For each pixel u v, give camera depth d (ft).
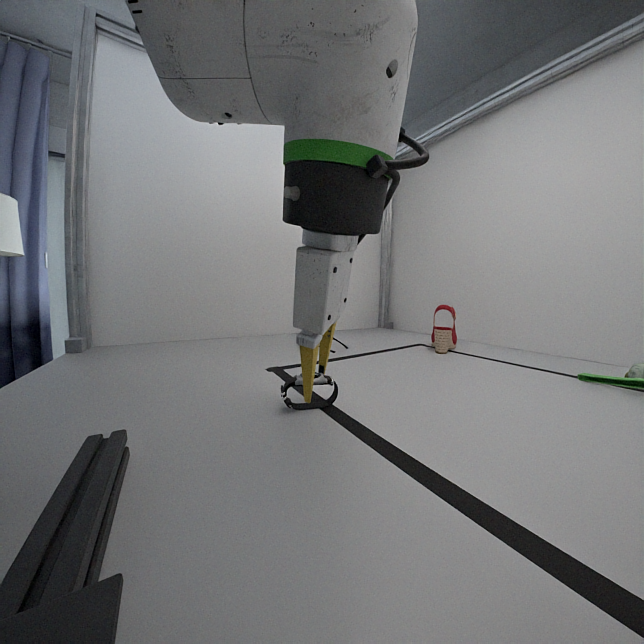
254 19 0.430
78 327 1.804
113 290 2.004
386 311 4.096
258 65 0.486
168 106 2.076
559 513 0.490
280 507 0.525
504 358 2.064
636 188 1.657
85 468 0.470
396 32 0.444
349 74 0.459
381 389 1.308
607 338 1.867
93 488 0.417
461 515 0.505
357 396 1.206
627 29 1.503
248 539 0.440
